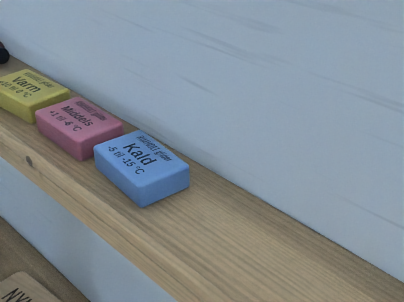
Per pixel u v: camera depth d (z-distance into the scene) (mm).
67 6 534
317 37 335
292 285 350
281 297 342
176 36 431
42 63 616
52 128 484
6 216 900
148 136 461
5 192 862
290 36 350
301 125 369
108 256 671
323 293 344
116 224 388
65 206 442
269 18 357
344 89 334
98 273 712
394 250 351
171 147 488
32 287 739
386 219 347
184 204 419
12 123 525
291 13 343
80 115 491
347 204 365
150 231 393
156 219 404
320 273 358
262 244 381
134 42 475
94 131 469
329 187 371
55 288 779
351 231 371
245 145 417
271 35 361
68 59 570
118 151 442
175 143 484
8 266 818
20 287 740
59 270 811
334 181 366
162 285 369
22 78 557
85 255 722
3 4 631
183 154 478
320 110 353
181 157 473
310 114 360
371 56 314
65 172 456
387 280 354
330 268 362
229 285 350
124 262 645
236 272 359
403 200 333
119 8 473
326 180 371
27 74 565
